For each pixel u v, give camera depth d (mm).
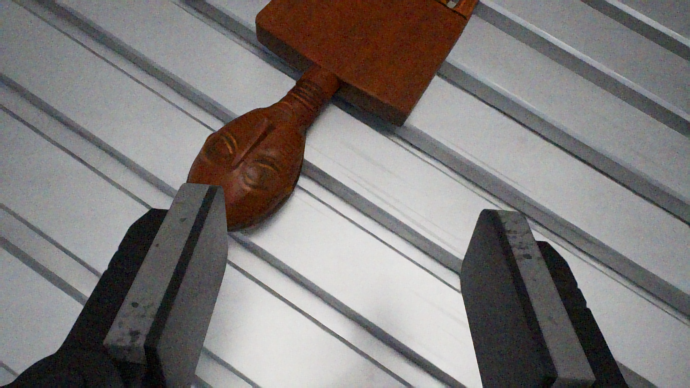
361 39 178
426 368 165
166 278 69
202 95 183
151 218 84
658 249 179
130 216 164
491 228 86
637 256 178
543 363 63
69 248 159
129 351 61
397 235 184
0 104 174
